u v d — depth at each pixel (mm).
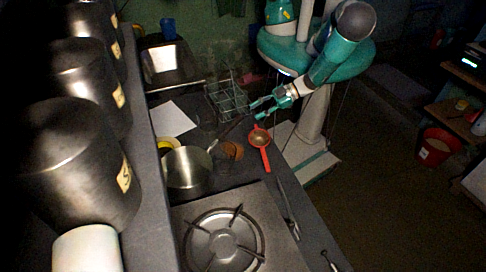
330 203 1687
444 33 3044
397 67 2844
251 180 838
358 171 1864
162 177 301
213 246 603
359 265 1420
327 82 1090
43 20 330
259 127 1008
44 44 279
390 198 1709
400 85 2596
